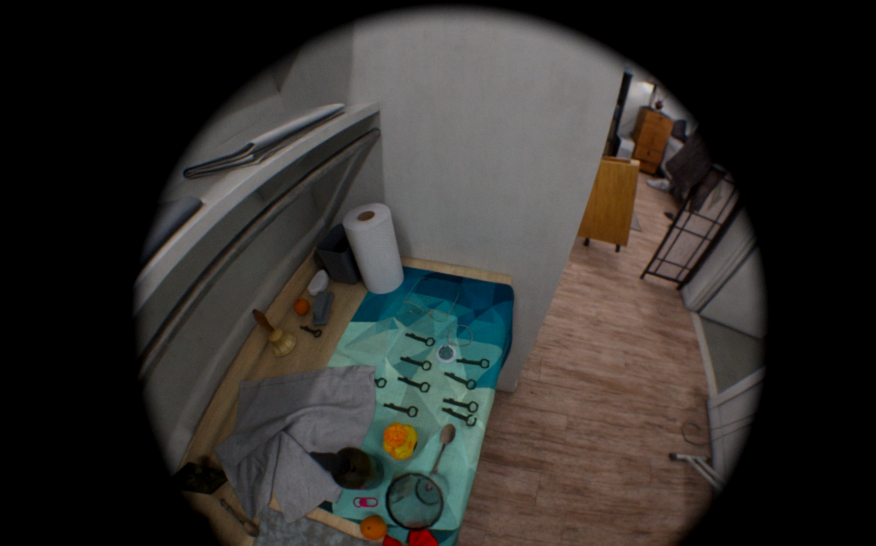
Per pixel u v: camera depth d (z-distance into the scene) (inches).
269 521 16.78
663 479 45.66
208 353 20.00
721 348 63.40
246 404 23.03
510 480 49.64
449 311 29.12
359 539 16.65
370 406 23.17
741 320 63.01
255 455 19.78
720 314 66.13
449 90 17.14
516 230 26.90
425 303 29.84
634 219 102.27
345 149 17.99
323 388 24.19
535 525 43.96
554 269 29.48
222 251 11.06
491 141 20.02
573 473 49.36
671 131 114.63
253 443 19.72
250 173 10.97
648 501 43.50
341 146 23.39
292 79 17.50
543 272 30.35
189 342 17.77
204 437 19.25
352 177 26.41
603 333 68.94
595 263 85.05
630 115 122.06
